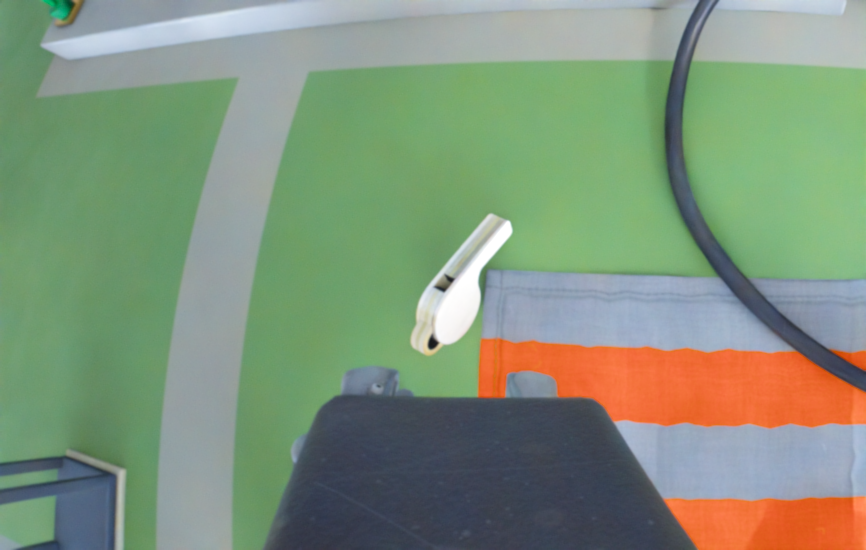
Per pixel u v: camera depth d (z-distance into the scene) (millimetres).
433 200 198
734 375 193
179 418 149
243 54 204
